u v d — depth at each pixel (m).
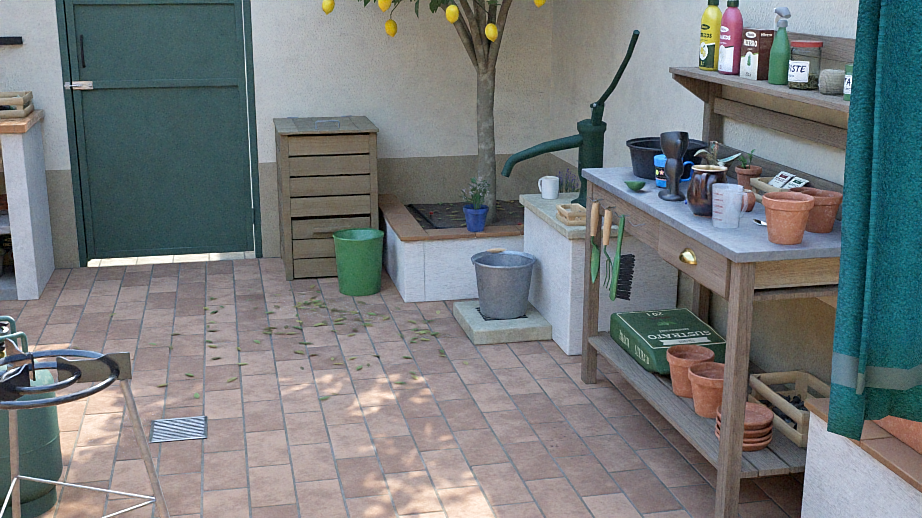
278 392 4.291
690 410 3.599
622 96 5.267
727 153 4.072
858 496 2.825
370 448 3.787
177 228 6.160
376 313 5.273
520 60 6.318
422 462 3.685
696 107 4.456
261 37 5.977
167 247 6.174
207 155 6.093
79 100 5.861
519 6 6.237
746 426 3.269
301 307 5.349
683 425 3.480
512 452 3.755
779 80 3.515
